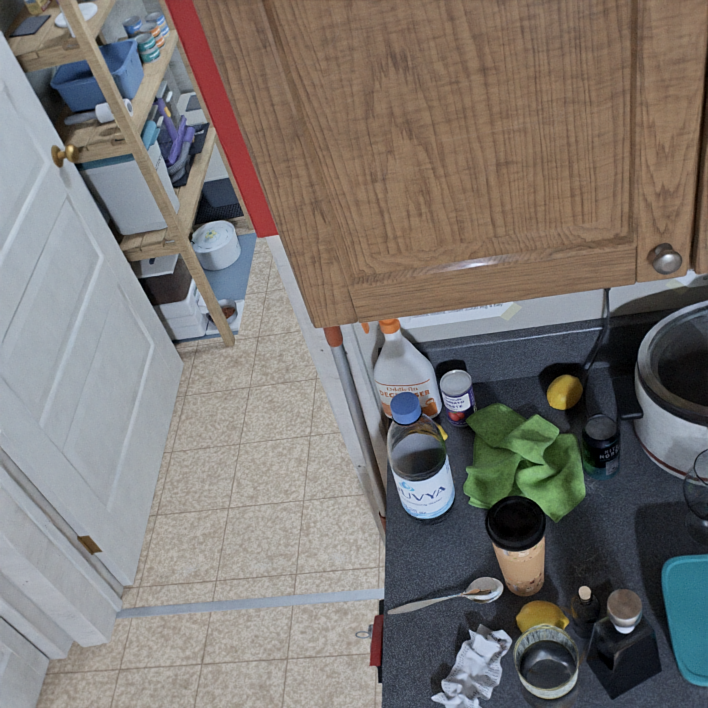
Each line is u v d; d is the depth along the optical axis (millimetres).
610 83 746
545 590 1197
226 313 3198
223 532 2536
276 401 2853
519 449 1326
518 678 1123
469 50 725
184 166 2976
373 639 1396
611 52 725
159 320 2903
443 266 912
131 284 2721
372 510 1818
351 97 762
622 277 906
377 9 701
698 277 1315
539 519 1091
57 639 2335
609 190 829
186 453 2788
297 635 2251
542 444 1317
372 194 839
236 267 3407
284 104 768
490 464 1339
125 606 2439
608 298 1330
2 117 2116
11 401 1991
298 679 2167
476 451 1385
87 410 2341
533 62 731
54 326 2229
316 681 2153
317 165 823
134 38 2862
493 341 1411
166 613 2388
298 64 747
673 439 1193
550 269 901
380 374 1391
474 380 1483
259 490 2612
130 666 2304
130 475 2540
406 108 768
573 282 914
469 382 1383
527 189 828
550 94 752
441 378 1397
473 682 1123
